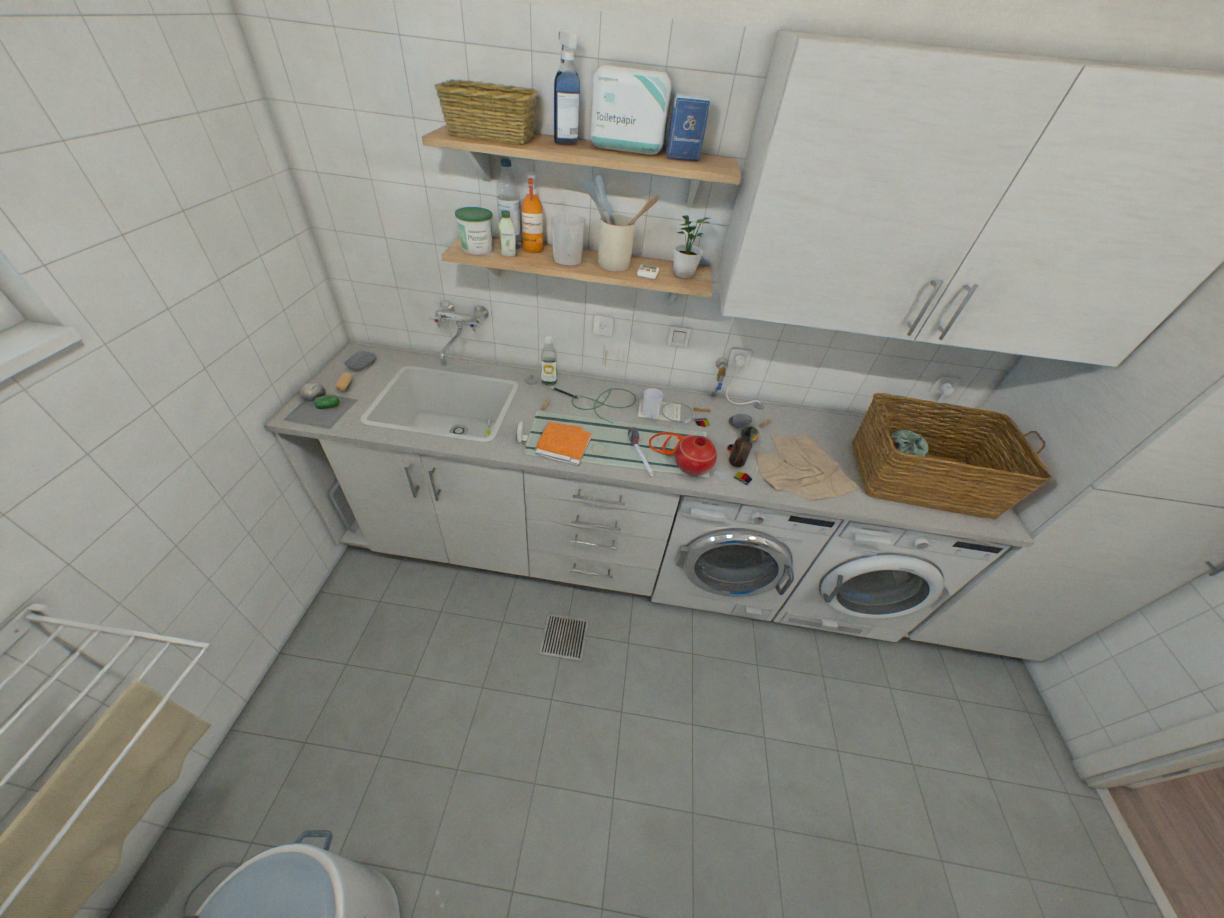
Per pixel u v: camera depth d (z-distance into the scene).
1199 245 1.212
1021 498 1.605
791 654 2.220
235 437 1.646
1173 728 1.671
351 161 1.667
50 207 1.066
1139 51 1.236
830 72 1.076
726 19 1.292
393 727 1.879
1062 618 1.941
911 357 1.884
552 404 1.982
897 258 1.322
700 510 1.802
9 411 1.048
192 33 1.314
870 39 1.282
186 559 1.531
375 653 2.077
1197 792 1.950
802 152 1.184
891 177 1.196
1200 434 1.298
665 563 2.094
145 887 1.517
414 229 1.801
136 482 1.338
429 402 2.192
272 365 1.762
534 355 2.117
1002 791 1.890
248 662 1.874
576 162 1.375
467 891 1.561
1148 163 1.115
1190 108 1.044
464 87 1.435
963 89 1.067
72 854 0.953
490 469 1.790
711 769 1.860
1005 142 1.121
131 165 1.211
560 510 1.904
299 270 1.826
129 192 1.215
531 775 1.800
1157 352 1.355
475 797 1.739
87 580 1.254
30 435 1.090
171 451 1.425
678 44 1.339
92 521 1.243
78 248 1.127
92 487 1.231
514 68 1.426
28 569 1.126
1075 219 1.207
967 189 1.192
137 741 1.063
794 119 1.142
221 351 1.541
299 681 1.974
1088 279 1.297
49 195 1.062
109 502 1.277
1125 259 1.253
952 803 1.846
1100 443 1.473
